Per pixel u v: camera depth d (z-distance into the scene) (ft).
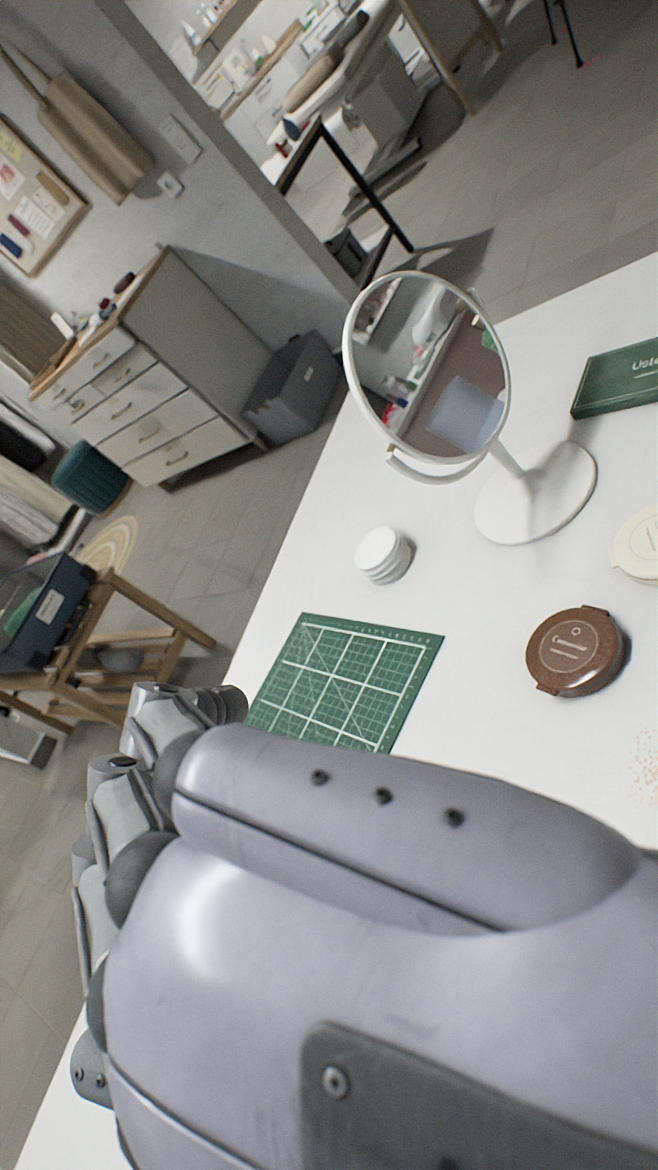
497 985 0.224
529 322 2.580
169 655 7.634
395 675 1.997
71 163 8.773
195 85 21.426
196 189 8.444
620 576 1.650
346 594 2.417
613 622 1.592
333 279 8.990
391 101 14.154
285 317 9.754
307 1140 0.244
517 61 12.504
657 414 1.861
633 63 8.980
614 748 1.421
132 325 8.793
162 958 0.296
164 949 0.297
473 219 9.781
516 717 1.633
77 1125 1.888
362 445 2.964
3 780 10.290
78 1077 0.477
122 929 0.325
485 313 1.868
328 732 2.062
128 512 13.618
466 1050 0.221
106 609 11.329
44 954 6.884
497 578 1.938
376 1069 0.232
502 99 11.884
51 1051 5.960
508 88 11.994
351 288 9.221
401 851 0.258
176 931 0.296
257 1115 0.260
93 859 0.476
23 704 9.130
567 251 7.453
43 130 8.497
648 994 0.204
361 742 1.940
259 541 8.739
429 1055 0.227
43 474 16.727
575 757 1.470
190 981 0.284
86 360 9.539
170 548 10.834
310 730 2.126
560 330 2.407
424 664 1.939
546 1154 0.200
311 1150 0.243
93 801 0.460
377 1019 0.240
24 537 15.472
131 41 7.226
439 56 11.939
